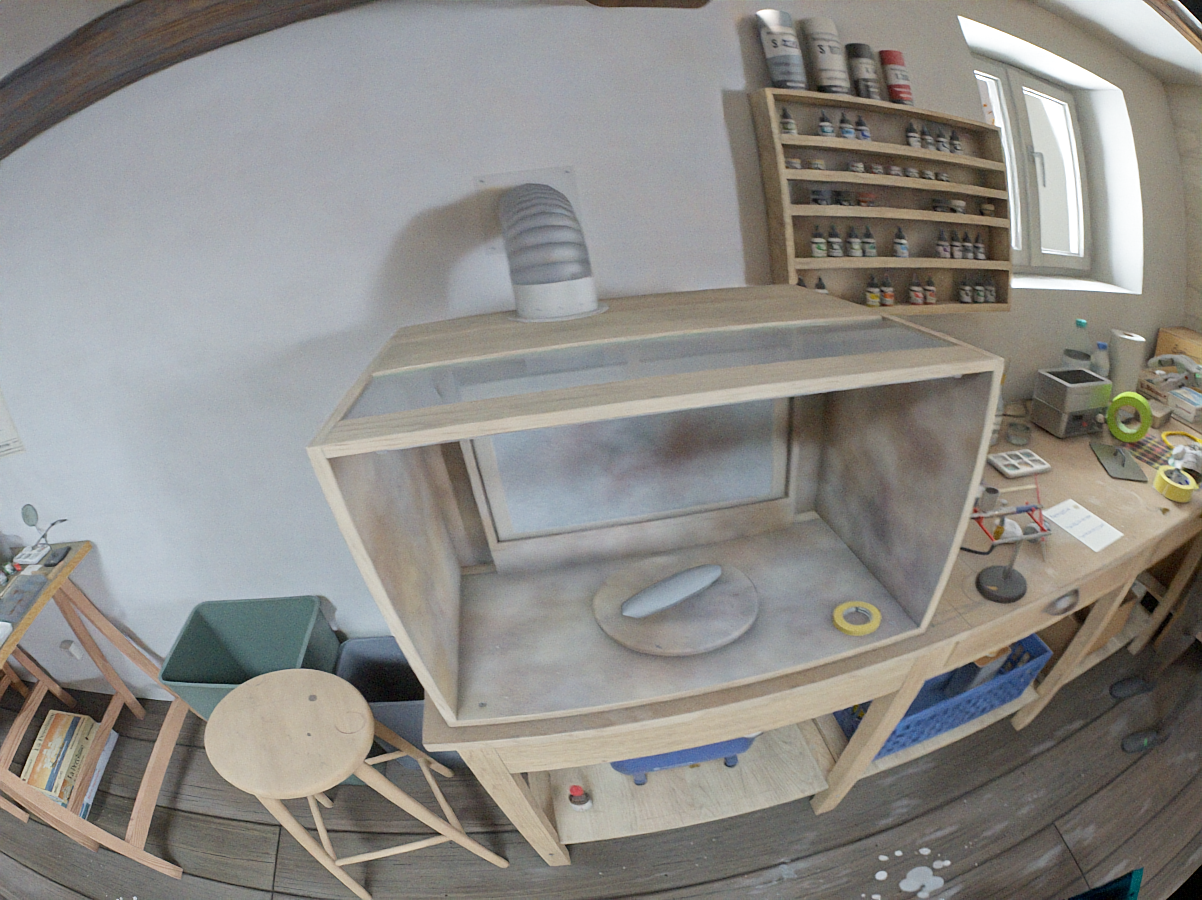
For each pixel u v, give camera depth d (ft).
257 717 2.451
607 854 3.068
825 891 2.366
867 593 2.163
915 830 2.651
